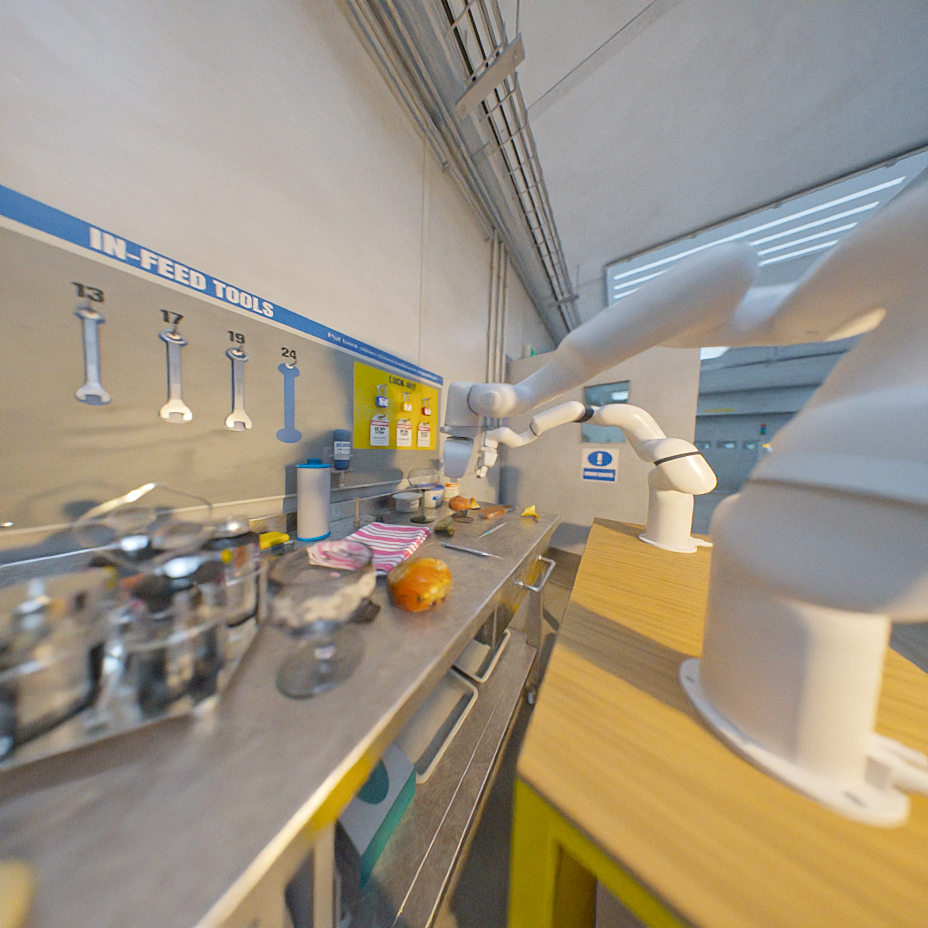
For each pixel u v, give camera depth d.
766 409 4.442
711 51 0.765
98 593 0.180
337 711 0.189
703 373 3.821
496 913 0.429
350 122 0.660
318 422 0.623
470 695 0.616
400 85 0.790
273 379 0.536
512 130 0.963
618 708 0.237
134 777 0.150
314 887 0.258
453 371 1.139
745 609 0.212
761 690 0.202
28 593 0.164
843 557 0.136
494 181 1.149
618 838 0.157
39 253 0.315
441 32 0.740
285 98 0.536
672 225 1.353
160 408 0.406
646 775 0.188
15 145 0.306
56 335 0.328
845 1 0.677
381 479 0.804
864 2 0.678
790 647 0.190
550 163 1.072
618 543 0.665
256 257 0.511
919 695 0.256
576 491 1.406
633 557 0.579
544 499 1.530
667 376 1.136
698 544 0.620
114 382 0.368
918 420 0.122
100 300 0.354
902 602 0.126
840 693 0.178
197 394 0.441
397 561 0.408
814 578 0.143
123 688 0.190
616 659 0.293
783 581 0.153
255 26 0.488
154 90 0.391
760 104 0.879
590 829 0.161
